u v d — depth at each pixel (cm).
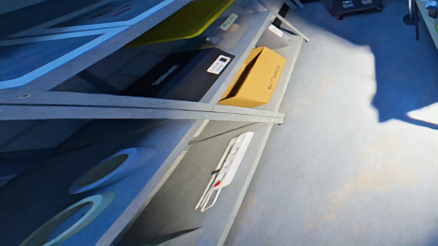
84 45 60.4
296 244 81.4
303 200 90.3
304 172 97.8
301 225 84.9
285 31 182.3
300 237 82.6
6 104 49.8
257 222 86.7
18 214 61.7
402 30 179.8
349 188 92.4
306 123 115.7
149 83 76.8
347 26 186.3
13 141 69.1
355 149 104.2
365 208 87.2
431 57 153.0
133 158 64.5
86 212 60.0
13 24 68.0
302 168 99.1
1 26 67.3
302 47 165.2
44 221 59.9
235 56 99.3
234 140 99.7
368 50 160.6
